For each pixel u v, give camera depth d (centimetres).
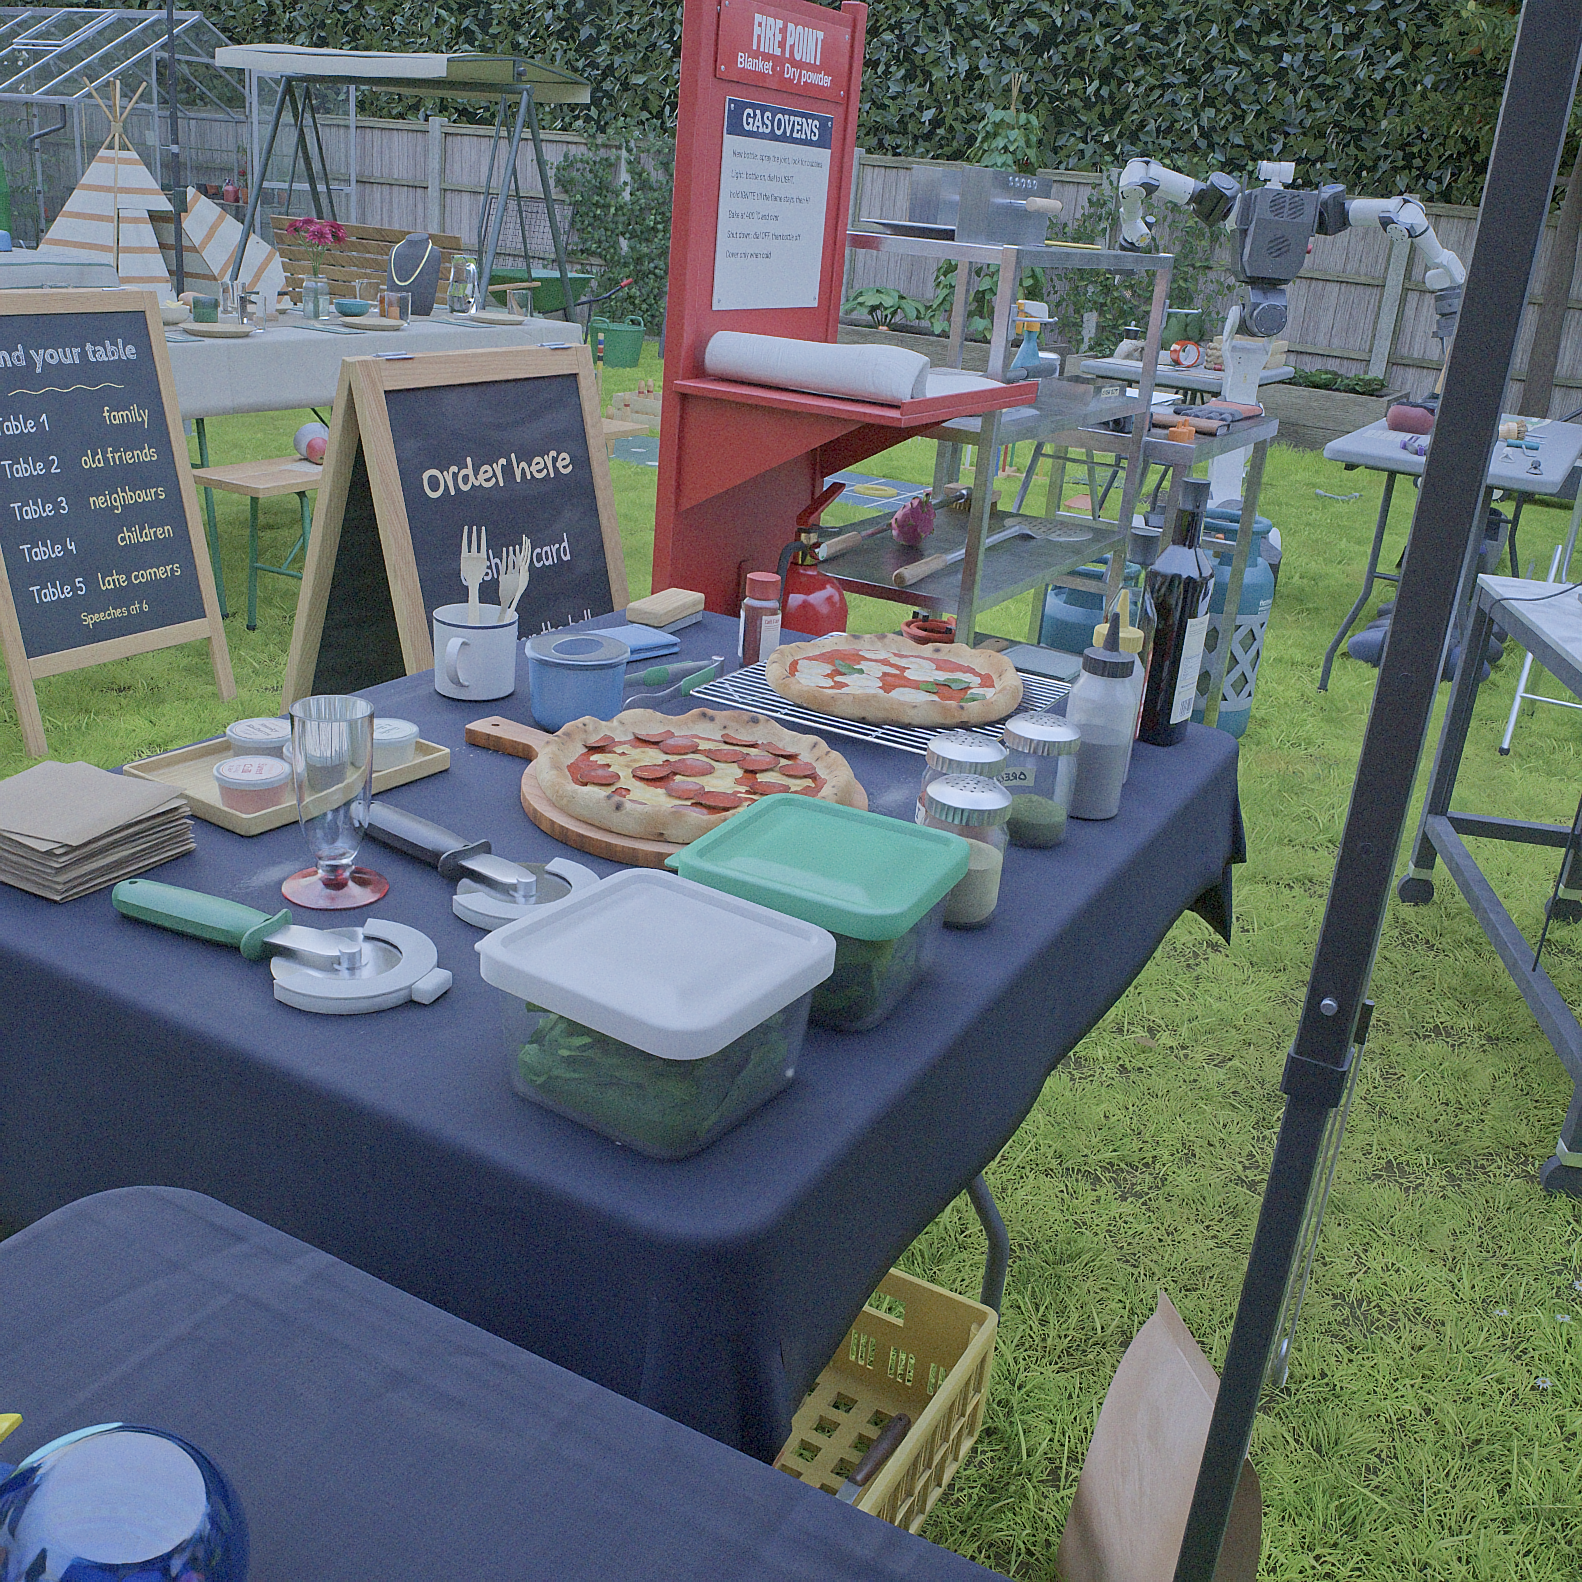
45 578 328.6
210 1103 96.1
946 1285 192.8
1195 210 550.2
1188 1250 205.3
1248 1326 100.7
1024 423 255.1
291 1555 59.8
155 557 352.5
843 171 234.4
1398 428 473.5
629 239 1244.5
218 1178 97.2
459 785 136.1
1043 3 1095.6
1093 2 1120.5
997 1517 157.1
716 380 213.2
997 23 1153.5
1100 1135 227.8
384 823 121.5
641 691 165.5
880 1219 96.7
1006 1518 157.6
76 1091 101.2
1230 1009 267.5
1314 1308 194.0
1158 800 148.1
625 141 1216.8
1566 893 312.8
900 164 1123.1
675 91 1269.7
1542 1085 252.4
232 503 574.7
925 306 1107.9
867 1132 92.3
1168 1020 264.8
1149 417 324.1
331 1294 73.9
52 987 101.0
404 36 1357.2
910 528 282.5
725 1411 83.3
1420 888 317.7
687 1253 80.8
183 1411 66.2
